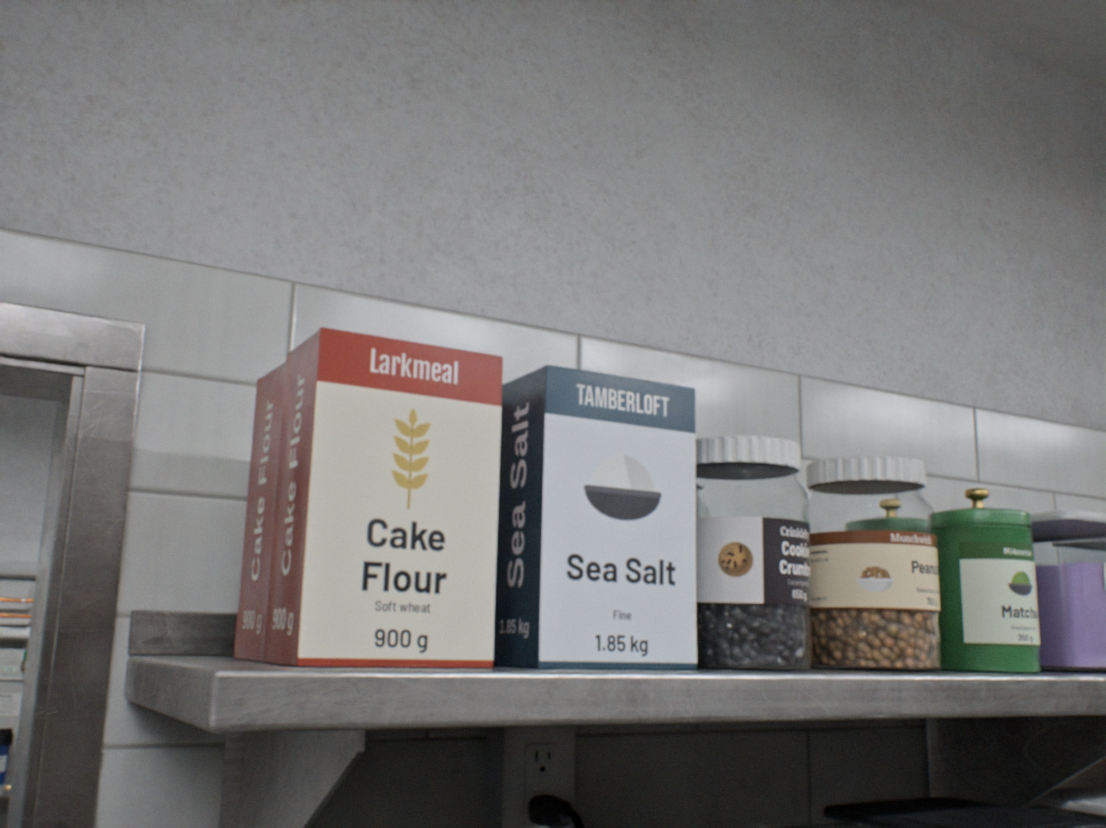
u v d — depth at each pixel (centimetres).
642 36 122.5
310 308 97.4
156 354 90.0
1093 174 162.7
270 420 77.9
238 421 92.4
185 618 86.5
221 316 93.2
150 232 91.4
